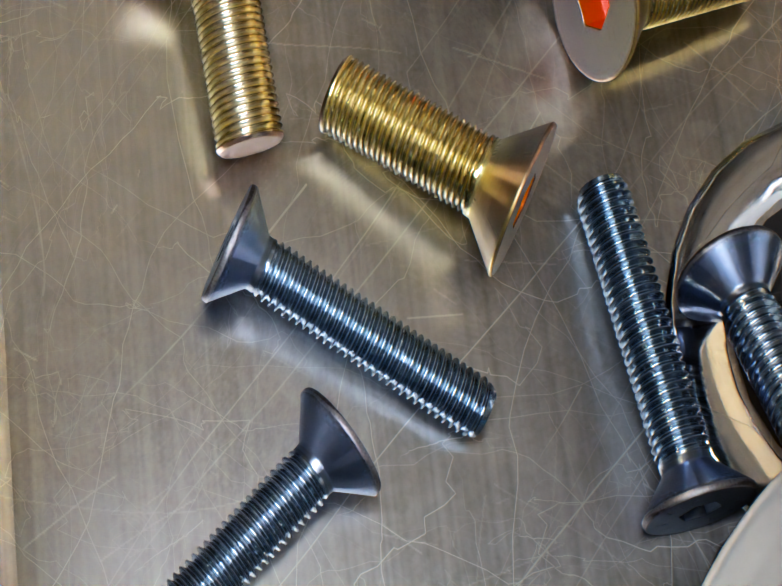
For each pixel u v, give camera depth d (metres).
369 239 0.373
